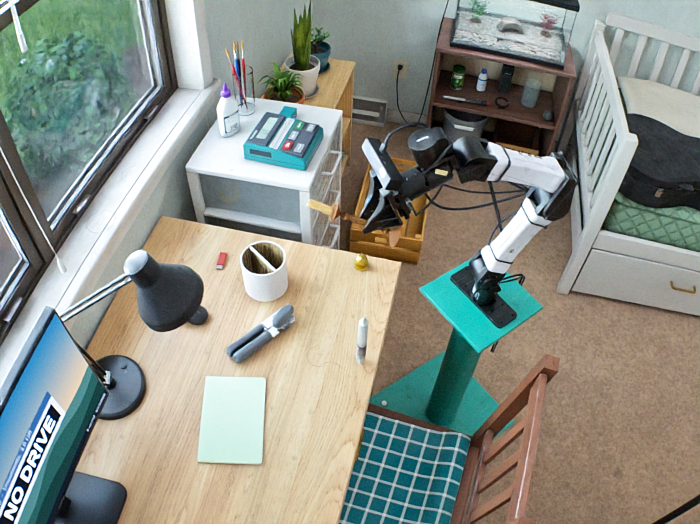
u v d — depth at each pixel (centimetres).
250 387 126.4
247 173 156.1
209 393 124.7
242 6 186.0
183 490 109.9
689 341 227.0
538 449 195.2
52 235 124.9
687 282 218.5
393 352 220.7
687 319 234.9
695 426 199.7
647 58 247.7
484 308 145.9
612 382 213.8
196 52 161.8
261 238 156.2
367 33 277.5
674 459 190.7
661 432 198.6
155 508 106.6
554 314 235.0
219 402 123.4
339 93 228.0
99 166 140.8
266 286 138.1
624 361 220.3
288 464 115.6
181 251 152.0
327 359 132.9
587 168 231.3
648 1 225.5
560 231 266.8
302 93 205.1
